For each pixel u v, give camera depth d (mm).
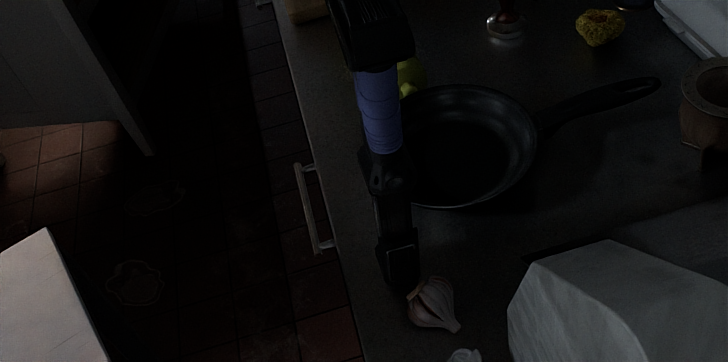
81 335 863
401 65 883
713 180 767
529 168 824
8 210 2266
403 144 599
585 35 924
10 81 2086
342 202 840
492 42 987
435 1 1075
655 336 300
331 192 854
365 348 707
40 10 1884
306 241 1967
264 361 1741
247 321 1827
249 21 2736
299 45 1063
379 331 717
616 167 802
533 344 524
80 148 2407
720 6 830
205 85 2519
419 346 698
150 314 1897
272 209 2069
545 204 785
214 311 1866
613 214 761
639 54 918
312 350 1737
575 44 953
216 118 2388
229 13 2797
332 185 861
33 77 2074
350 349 1721
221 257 1983
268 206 2080
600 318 339
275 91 2429
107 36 2362
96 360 836
